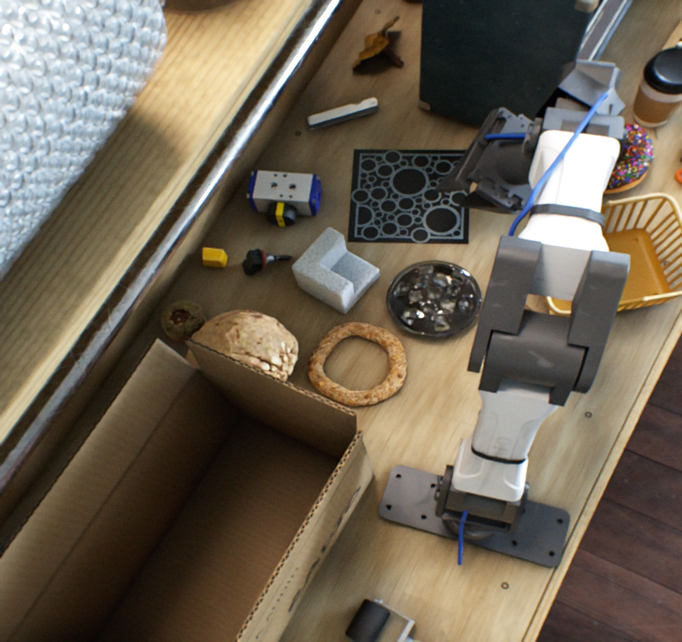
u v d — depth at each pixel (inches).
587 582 70.31
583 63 32.42
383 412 40.35
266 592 25.58
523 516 37.85
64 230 20.93
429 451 39.55
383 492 39.06
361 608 36.53
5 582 27.32
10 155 15.57
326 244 40.38
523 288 24.47
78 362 24.72
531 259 24.19
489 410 27.95
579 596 69.99
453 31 38.47
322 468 39.47
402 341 41.51
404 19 48.01
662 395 75.08
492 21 36.75
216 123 21.84
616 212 43.03
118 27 16.62
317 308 42.45
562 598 70.03
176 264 42.63
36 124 15.80
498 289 24.62
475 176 36.51
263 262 42.16
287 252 43.65
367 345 41.57
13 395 19.56
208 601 37.87
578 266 25.09
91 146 18.18
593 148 28.83
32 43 15.20
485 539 37.30
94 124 17.47
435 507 38.25
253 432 40.31
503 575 37.48
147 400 29.74
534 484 38.70
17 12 14.89
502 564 37.63
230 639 37.26
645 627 68.94
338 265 42.09
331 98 46.64
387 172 44.80
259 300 42.84
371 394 40.02
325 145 45.67
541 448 39.23
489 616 36.96
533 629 36.68
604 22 43.07
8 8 14.78
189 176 21.86
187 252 43.12
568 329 25.16
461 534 35.27
